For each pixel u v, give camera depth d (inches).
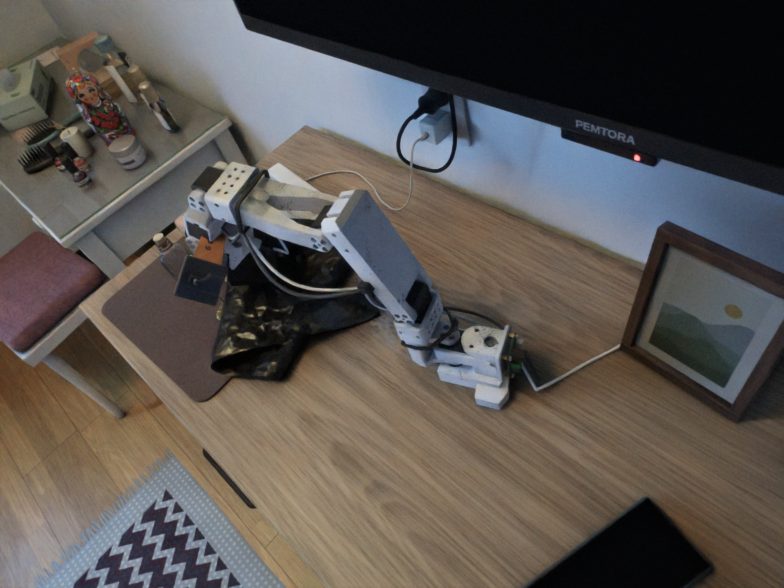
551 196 28.52
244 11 25.87
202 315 31.43
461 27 17.29
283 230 20.24
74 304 59.25
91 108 48.83
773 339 18.41
